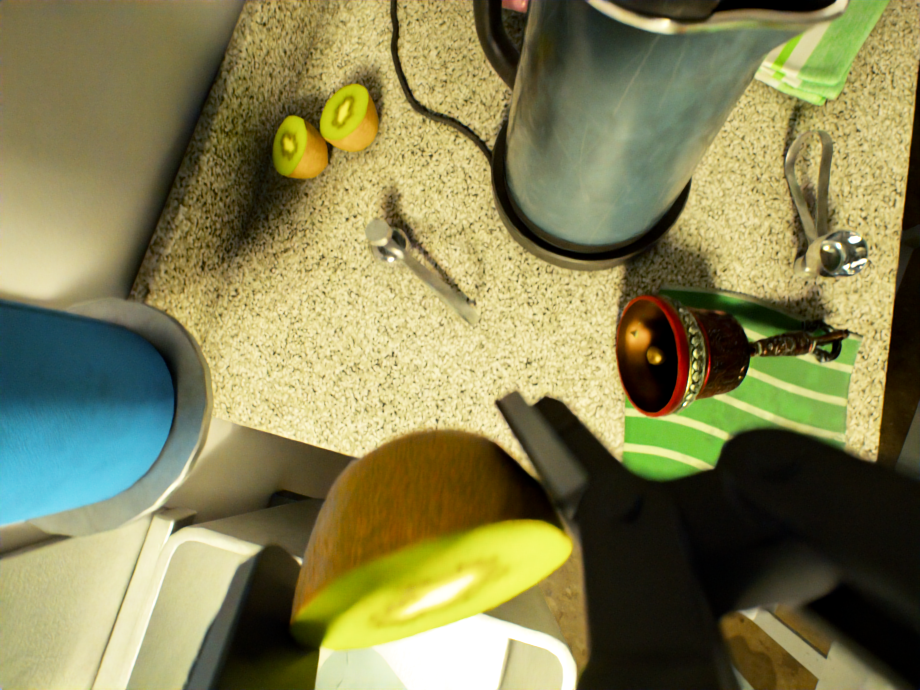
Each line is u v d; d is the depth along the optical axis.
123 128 0.275
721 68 0.179
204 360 0.213
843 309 0.347
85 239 0.268
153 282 0.304
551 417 0.081
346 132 0.351
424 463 0.073
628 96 0.192
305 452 0.656
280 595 0.082
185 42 0.303
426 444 0.078
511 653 0.509
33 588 0.278
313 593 0.065
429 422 0.347
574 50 0.187
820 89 0.359
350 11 0.417
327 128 0.361
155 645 0.364
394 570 0.066
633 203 0.274
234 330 0.367
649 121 0.204
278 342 0.364
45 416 0.147
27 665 0.286
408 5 0.415
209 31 0.319
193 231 0.326
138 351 0.197
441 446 0.077
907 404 1.184
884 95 0.377
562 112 0.220
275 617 0.078
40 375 0.148
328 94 0.402
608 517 0.051
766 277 0.354
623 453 0.334
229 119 0.334
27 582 0.273
